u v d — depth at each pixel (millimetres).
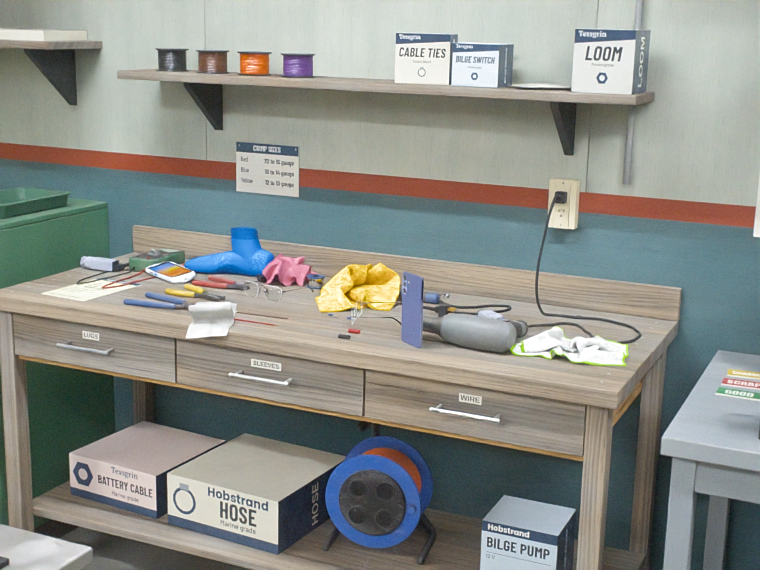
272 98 3101
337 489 2751
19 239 3081
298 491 2826
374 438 2839
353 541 2770
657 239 2733
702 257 2697
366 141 3007
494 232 2905
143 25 3230
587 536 2307
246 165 3174
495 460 3032
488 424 2354
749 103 2585
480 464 3053
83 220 3312
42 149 3472
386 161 2994
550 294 2854
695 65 2618
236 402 3353
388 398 2442
